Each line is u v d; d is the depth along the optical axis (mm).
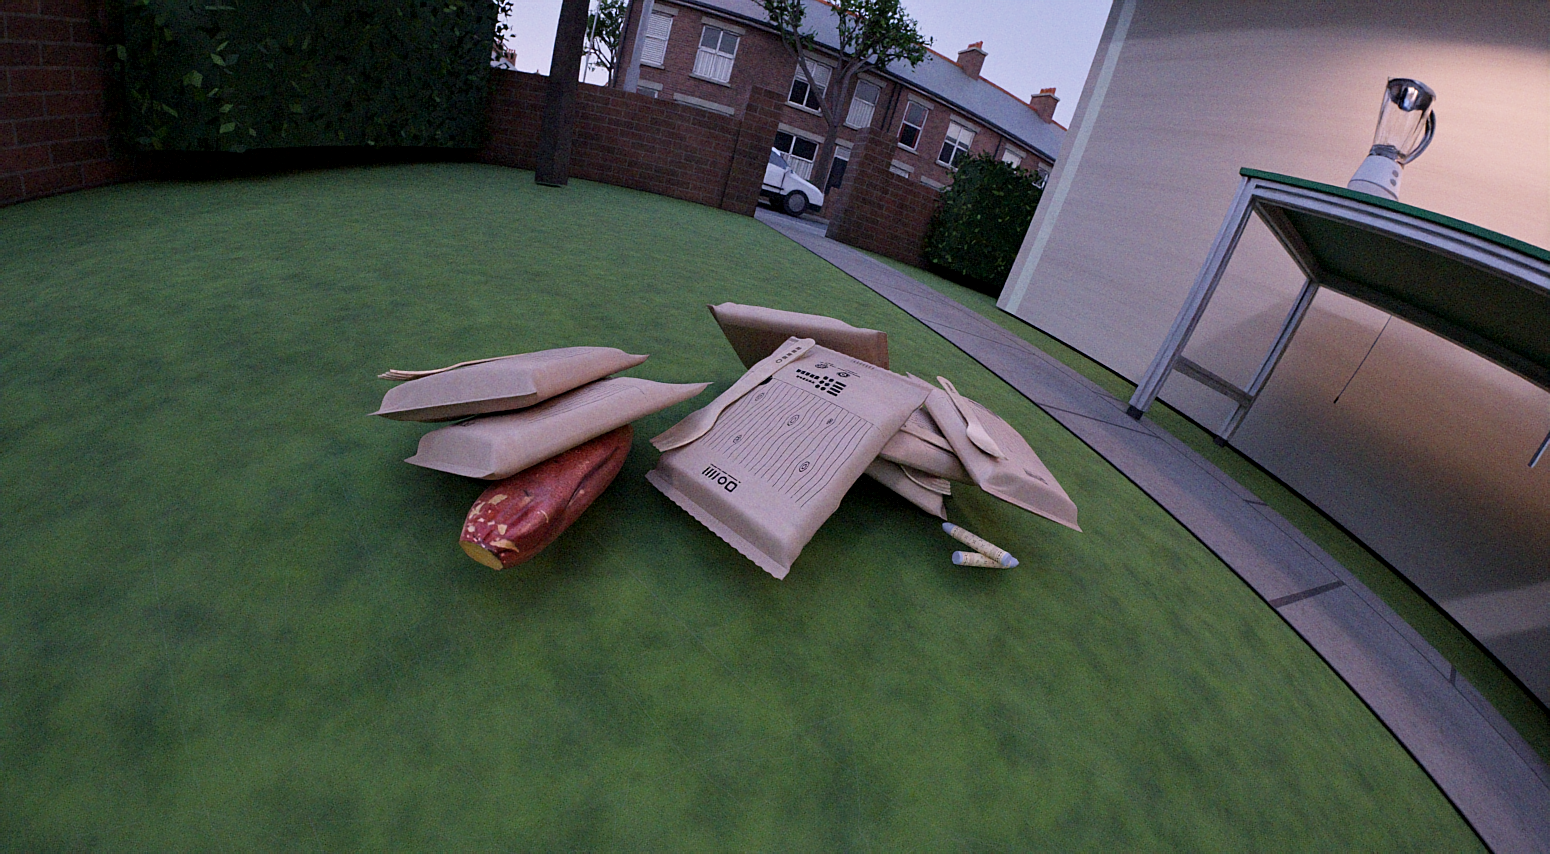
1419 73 702
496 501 219
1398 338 937
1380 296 913
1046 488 358
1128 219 2092
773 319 441
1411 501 881
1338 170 1078
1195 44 1582
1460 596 689
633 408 285
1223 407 1604
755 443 317
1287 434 1333
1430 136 506
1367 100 911
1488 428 657
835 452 301
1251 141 1411
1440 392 806
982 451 359
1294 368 1314
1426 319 781
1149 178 1950
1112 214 2190
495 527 206
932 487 385
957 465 396
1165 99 1803
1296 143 1222
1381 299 915
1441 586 751
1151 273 1969
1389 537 938
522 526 214
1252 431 1474
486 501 218
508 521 213
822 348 397
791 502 283
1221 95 1509
